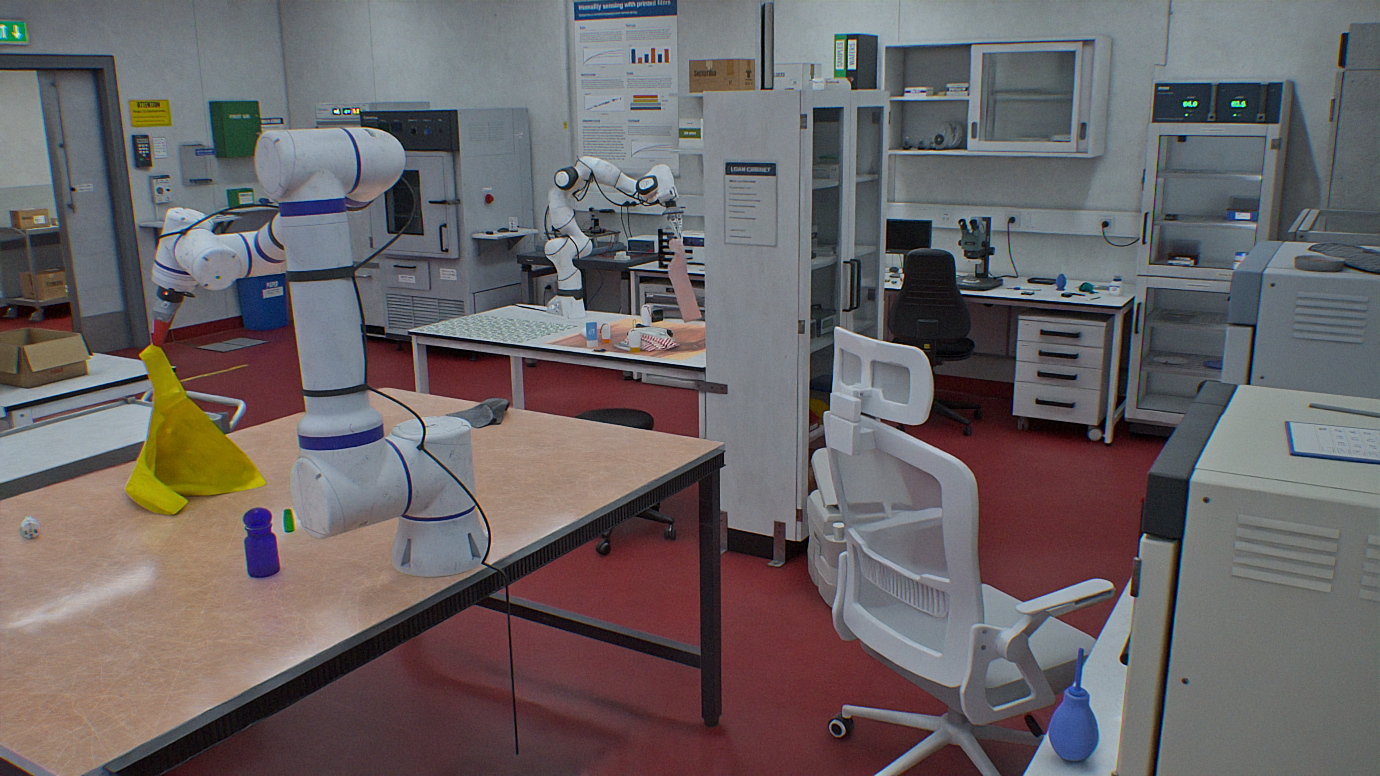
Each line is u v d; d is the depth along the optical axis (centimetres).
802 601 408.6
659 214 779.0
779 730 324.6
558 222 538.3
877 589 284.0
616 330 515.6
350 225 845.2
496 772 305.6
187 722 171.2
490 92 831.4
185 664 188.5
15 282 1004.2
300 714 335.7
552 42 792.8
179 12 850.1
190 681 182.8
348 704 341.3
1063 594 263.0
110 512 260.7
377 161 205.1
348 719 332.8
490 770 306.6
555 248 533.6
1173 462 142.4
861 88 658.7
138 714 172.8
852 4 674.2
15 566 229.8
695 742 319.1
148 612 208.3
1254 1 564.3
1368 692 131.2
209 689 180.3
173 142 860.1
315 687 188.8
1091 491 517.8
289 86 940.7
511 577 230.8
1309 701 135.0
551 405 678.8
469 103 844.1
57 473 292.8
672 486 282.1
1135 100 604.6
